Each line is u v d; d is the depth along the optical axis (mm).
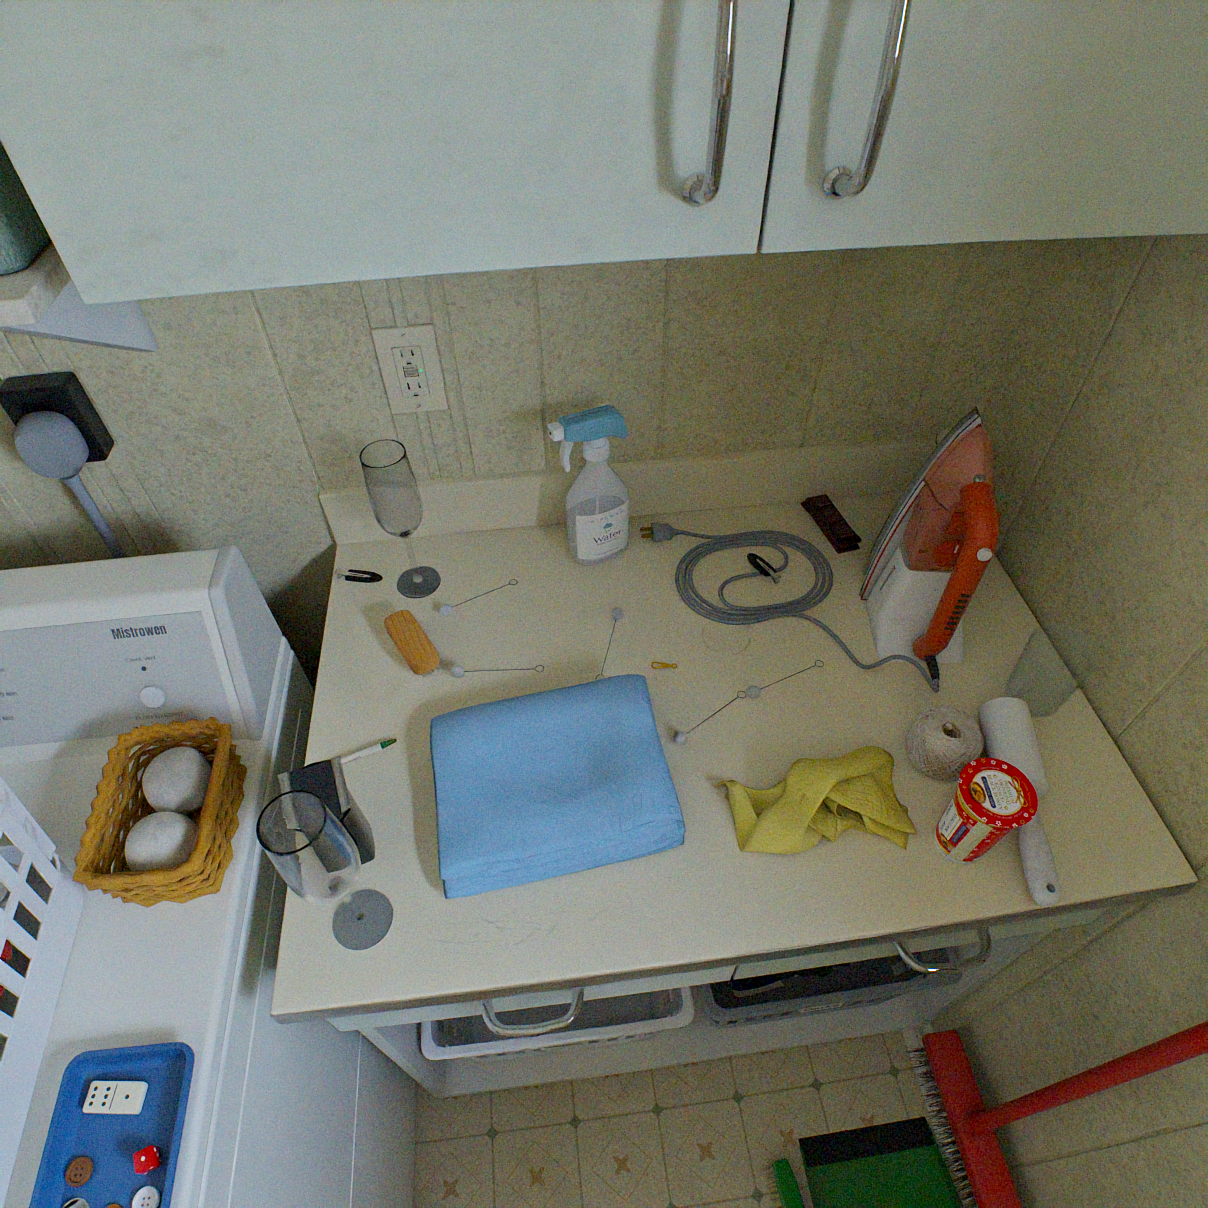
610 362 925
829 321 923
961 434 799
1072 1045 975
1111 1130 908
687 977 840
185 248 466
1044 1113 1049
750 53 426
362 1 386
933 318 932
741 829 782
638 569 1032
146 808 793
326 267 487
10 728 825
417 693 903
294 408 916
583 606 990
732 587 1009
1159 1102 824
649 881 751
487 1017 773
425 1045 1117
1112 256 783
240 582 841
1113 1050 896
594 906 735
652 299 870
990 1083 1192
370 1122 1082
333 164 443
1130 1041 865
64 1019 668
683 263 843
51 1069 641
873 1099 1387
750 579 1018
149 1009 674
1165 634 768
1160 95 466
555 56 416
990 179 496
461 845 741
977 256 877
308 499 1021
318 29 392
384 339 864
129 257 465
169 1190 567
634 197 479
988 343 969
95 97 400
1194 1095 772
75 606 784
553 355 908
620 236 497
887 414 1036
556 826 747
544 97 431
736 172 475
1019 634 951
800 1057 1436
